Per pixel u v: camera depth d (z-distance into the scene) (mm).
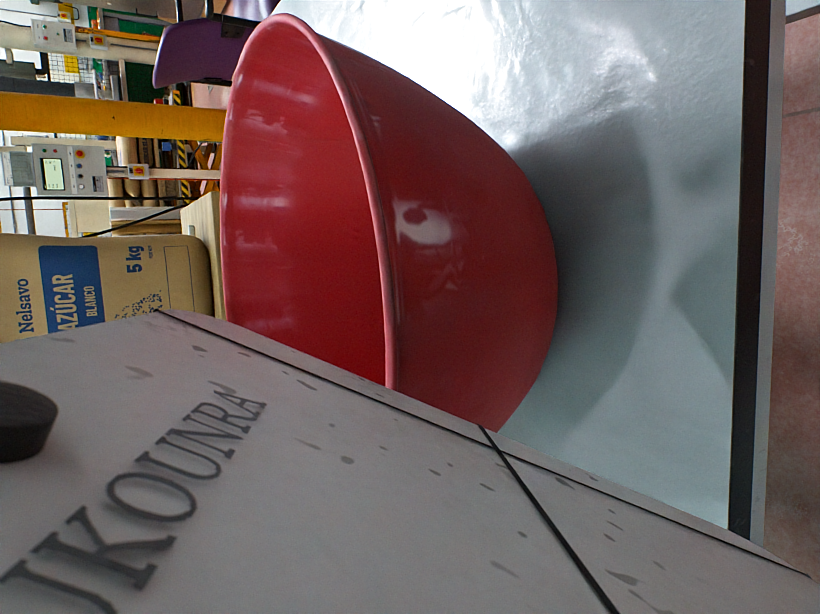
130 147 3951
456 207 201
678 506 251
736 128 212
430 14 391
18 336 887
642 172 250
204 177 3970
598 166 272
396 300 174
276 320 420
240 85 320
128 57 4636
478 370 211
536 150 310
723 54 213
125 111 1118
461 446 50
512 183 247
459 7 360
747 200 216
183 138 1206
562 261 300
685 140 231
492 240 215
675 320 243
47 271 890
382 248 168
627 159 257
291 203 404
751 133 214
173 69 1882
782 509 953
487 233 213
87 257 912
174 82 2063
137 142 4063
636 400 266
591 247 281
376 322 430
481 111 350
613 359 276
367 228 421
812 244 873
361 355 421
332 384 52
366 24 481
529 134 314
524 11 307
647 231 251
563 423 312
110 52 4548
